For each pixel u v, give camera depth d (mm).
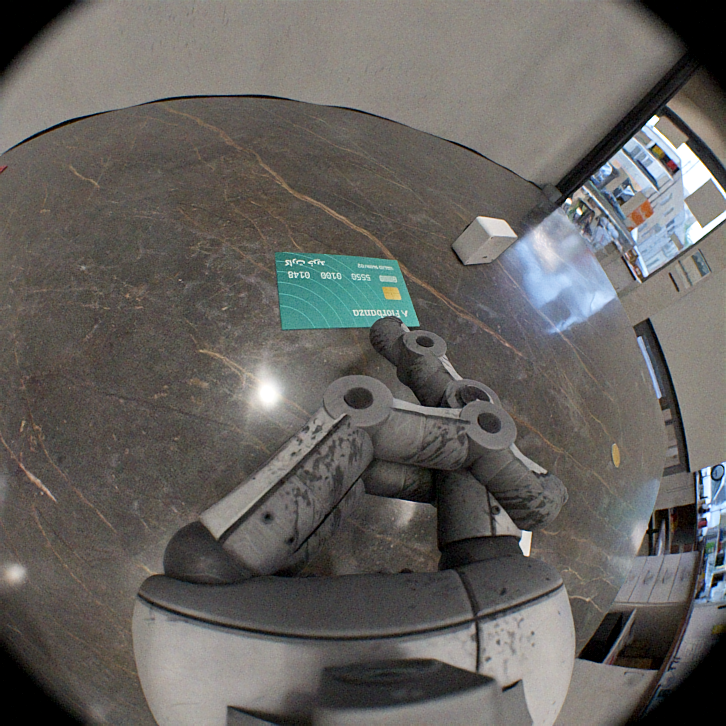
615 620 614
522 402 182
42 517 55
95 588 55
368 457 61
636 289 2137
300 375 131
